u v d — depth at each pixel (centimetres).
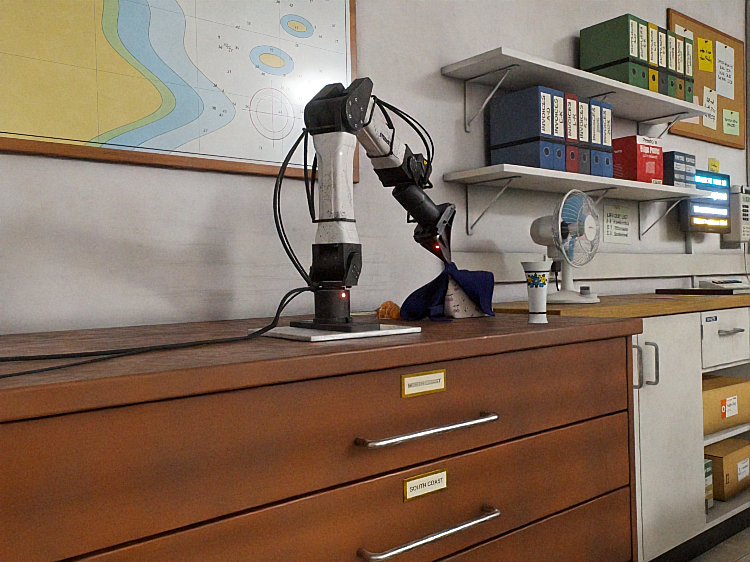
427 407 103.5
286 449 87.3
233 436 82.6
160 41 155.4
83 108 144.5
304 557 89.0
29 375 74.1
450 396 106.7
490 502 112.5
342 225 117.8
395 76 204.1
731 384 258.9
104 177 149.2
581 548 128.8
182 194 160.6
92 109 145.6
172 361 83.5
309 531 89.5
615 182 235.4
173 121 157.1
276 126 174.7
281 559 86.7
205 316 163.9
